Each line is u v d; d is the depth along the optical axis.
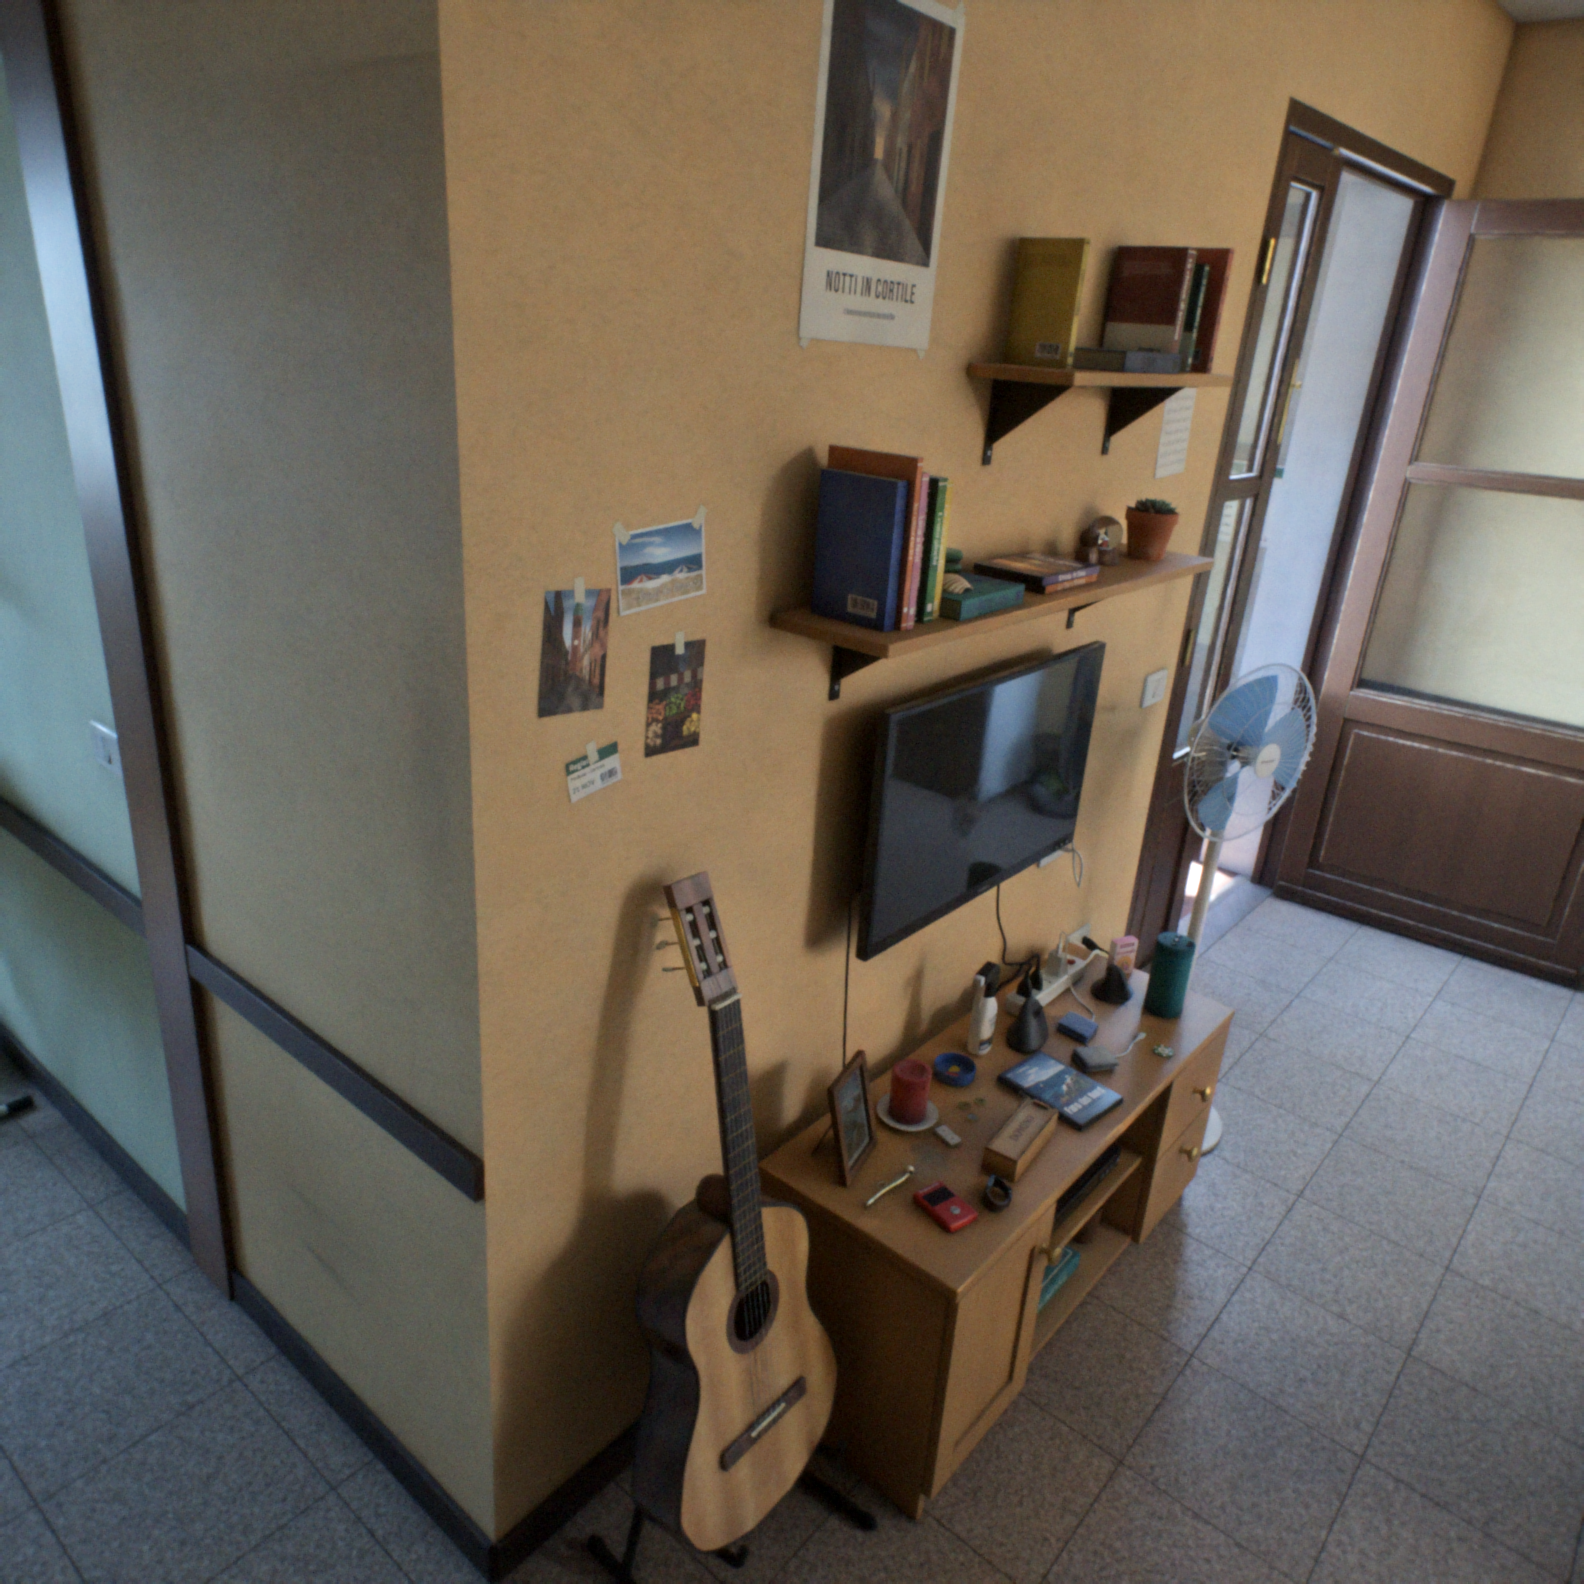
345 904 1.617
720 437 1.491
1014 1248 1.888
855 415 1.685
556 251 1.234
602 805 1.517
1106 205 2.045
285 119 1.262
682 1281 1.621
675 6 1.263
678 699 1.569
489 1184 1.559
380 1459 1.979
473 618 1.283
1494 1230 2.705
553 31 1.163
